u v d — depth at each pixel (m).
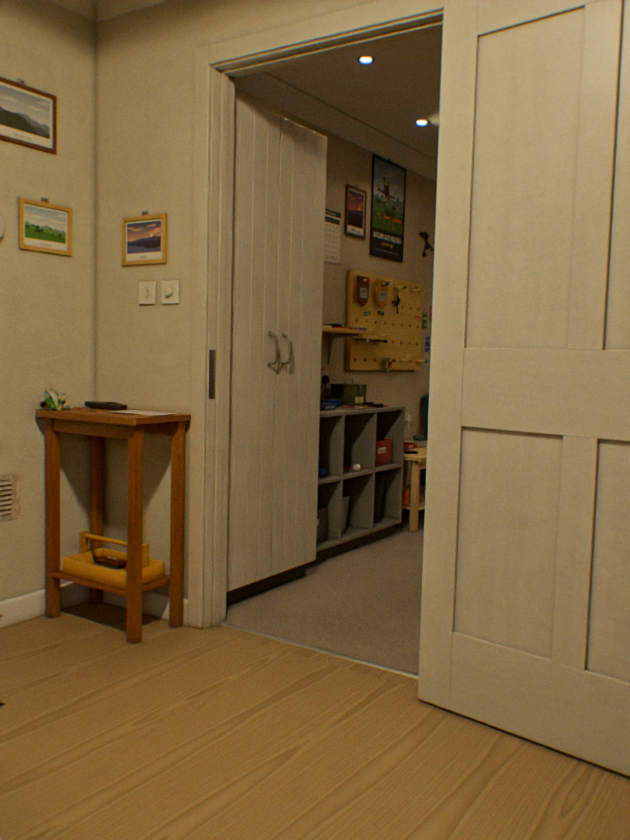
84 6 3.017
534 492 2.095
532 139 2.055
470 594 2.239
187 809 1.771
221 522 2.959
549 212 2.033
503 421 2.133
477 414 2.185
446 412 2.252
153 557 3.065
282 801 1.813
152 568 2.910
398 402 5.427
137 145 2.992
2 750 2.009
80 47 3.028
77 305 3.098
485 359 2.161
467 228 2.180
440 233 2.238
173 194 2.904
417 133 4.808
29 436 2.954
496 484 2.169
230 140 2.871
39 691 2.361
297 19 2.563
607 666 1.984
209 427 2.881
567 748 2.053
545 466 2.071
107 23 3.046
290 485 3.444
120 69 3.020
